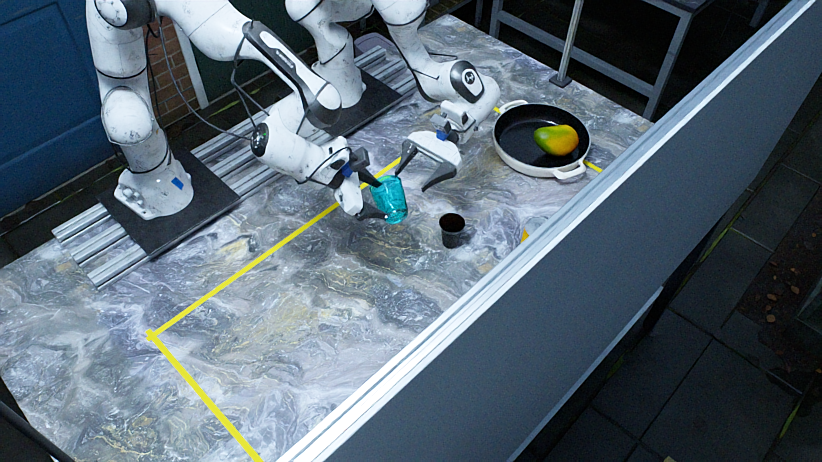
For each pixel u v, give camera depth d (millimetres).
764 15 4060
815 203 2993
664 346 2488
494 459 1163
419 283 1601
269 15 3395
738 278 2705
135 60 1344
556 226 624
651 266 1234
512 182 1834
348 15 1732
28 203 2942
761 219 2923
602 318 1141
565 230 615
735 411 2314
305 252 1662
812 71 1386
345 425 487
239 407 1383
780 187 3059
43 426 1349
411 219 1739
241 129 1911
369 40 3400
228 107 3401
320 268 1629
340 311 1546
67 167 2991
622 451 2215
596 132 1978
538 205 1777
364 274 1618
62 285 1586
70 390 1403
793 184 3073
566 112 1955
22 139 2749
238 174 1844
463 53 2243
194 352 1469
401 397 521
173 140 3231
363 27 3866
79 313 1533
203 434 1343
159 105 3187
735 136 1073
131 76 1387
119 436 1337
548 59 3712
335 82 1906
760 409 2319
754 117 1114
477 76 1524
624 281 1079
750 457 2203
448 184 1826
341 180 1363
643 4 4122
